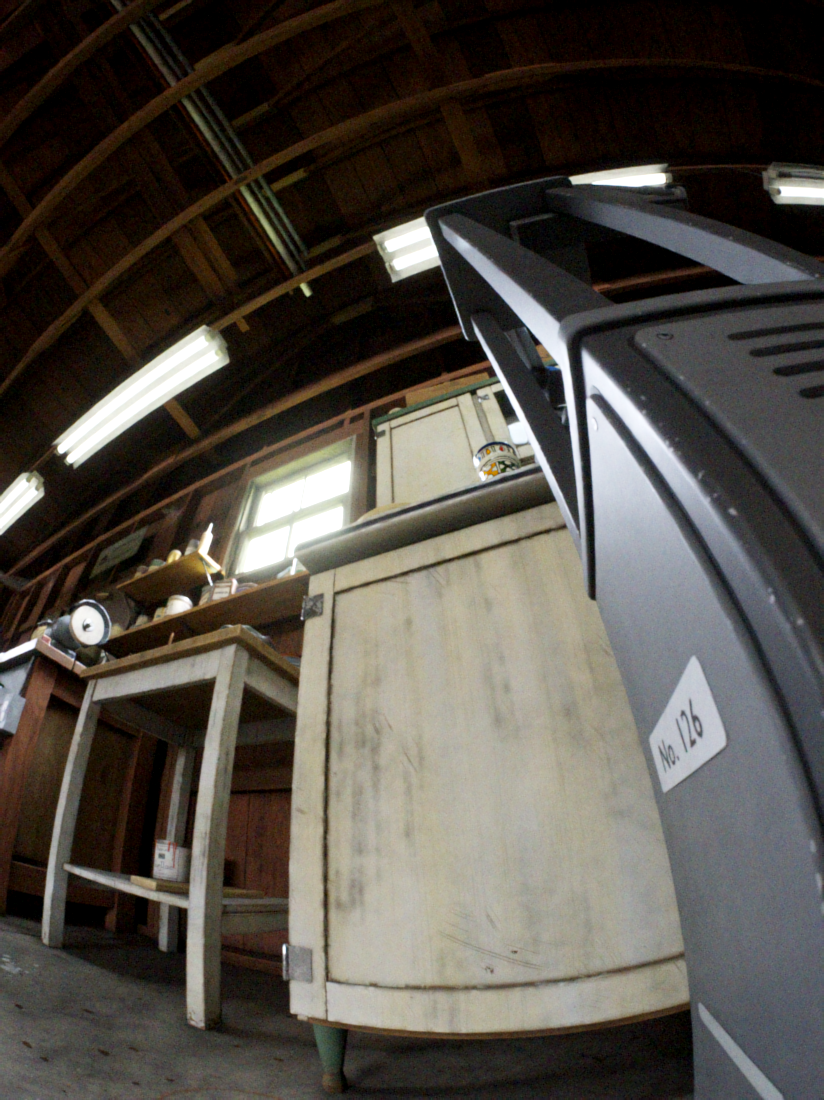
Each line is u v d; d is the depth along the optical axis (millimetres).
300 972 353
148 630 1605
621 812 367
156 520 2851
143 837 1302
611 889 324
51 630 1315
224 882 1107
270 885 1061
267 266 2861
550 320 144
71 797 807
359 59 1490
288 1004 583
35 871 766
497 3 1053
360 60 1496
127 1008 384
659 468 93
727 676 73
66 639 1321
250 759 1369
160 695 1102
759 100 1009
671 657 110
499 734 470
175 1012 430
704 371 88
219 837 637
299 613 1646
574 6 947
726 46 787
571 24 1075
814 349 79
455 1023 279
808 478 60
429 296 2660
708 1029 69
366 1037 443
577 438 156
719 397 81
